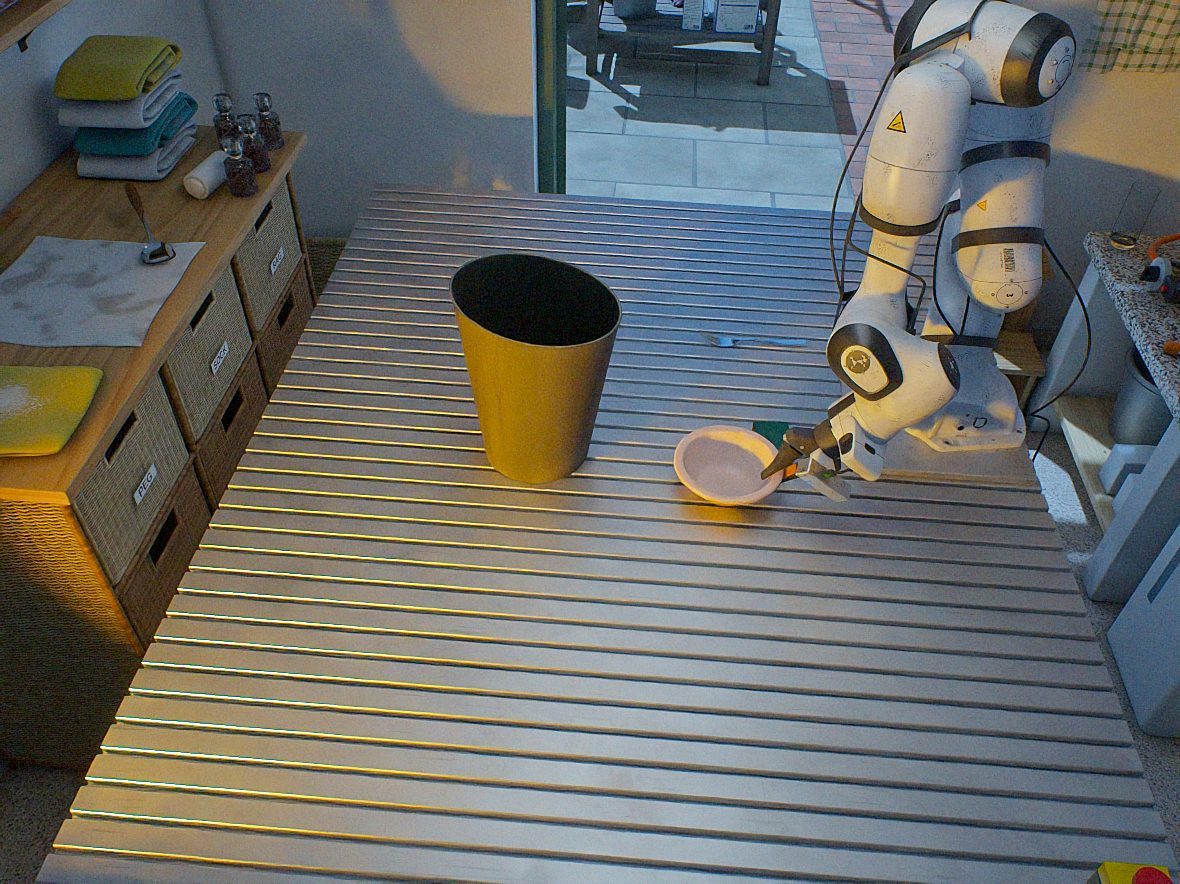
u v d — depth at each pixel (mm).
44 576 1472
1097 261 2342
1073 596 1388
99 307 1579
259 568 1382
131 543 1549
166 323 1554
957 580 1404
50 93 1908
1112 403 2631
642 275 1950
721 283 1940
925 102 1117
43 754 1883
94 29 2038
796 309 1881
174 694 1234
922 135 1130
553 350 1298
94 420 1385
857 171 3851
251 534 1427
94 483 1428
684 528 1461
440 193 2164
